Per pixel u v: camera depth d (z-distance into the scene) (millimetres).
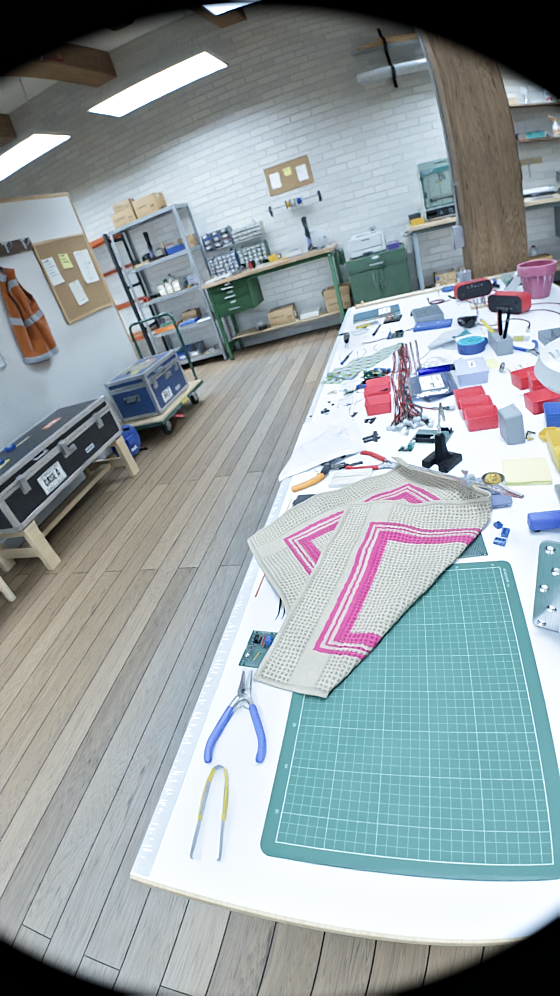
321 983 747
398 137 3928
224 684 583
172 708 1468
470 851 346
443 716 457
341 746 465
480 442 873
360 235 4439
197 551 2190
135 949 886
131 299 5225
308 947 821
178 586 2005
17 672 1838
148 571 2175
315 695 519
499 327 1195
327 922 335
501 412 827
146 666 1660
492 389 1047
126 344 4157
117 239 5037
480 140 1709
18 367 2972
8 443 2857
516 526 655
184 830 438
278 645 605
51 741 1485
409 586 602
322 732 485
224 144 4328
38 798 1306
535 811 353
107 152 4603
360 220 4490
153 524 2550
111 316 3975
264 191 4535
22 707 1659
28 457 2366
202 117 4202
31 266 3113
